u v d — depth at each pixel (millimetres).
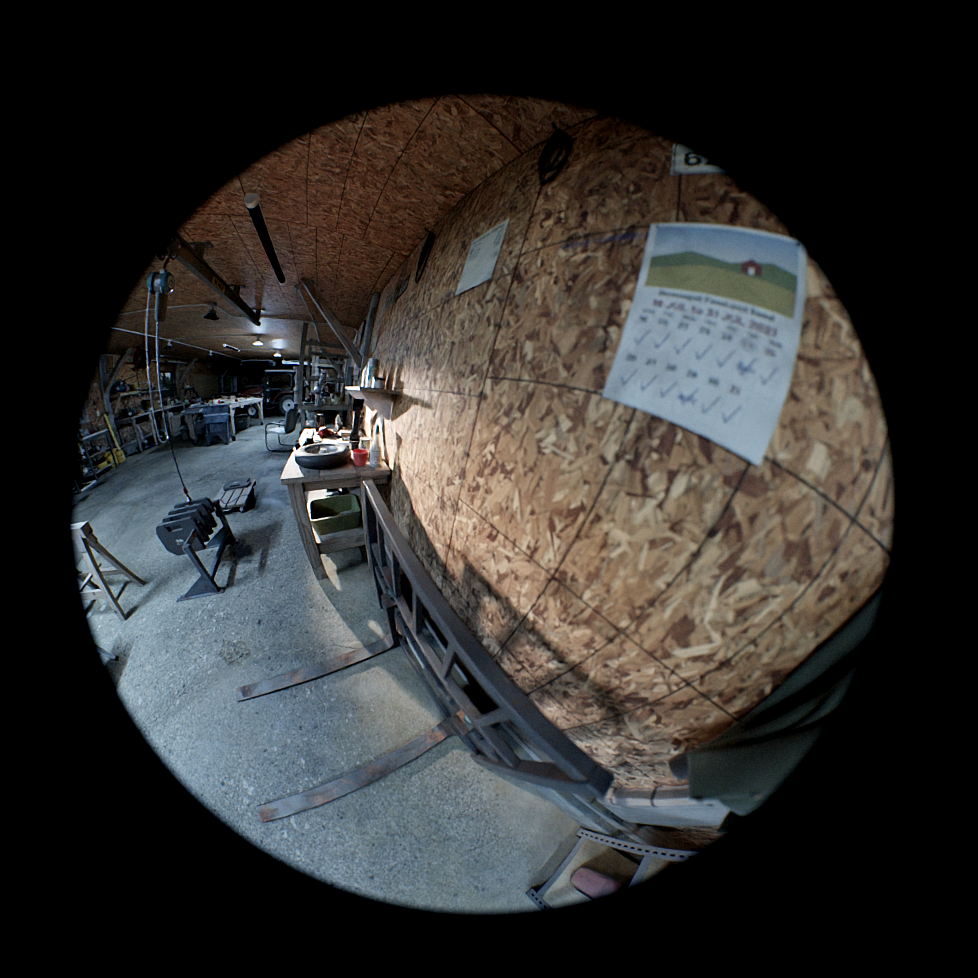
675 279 135
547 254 271
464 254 458
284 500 1805
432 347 694
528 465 453
